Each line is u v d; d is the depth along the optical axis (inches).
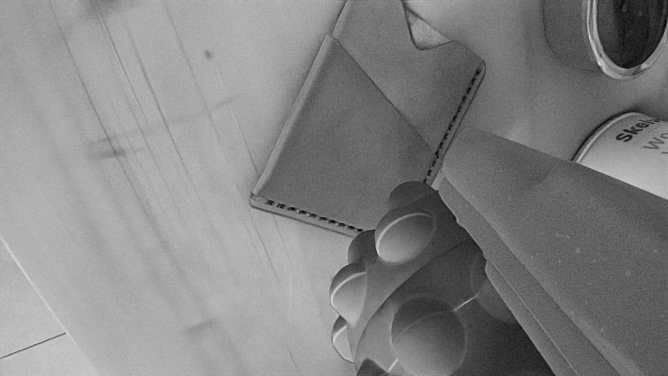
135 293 6.72
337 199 6.90
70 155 5.66
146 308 6.88
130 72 5.57
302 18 6.12
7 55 4.94
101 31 5.27
